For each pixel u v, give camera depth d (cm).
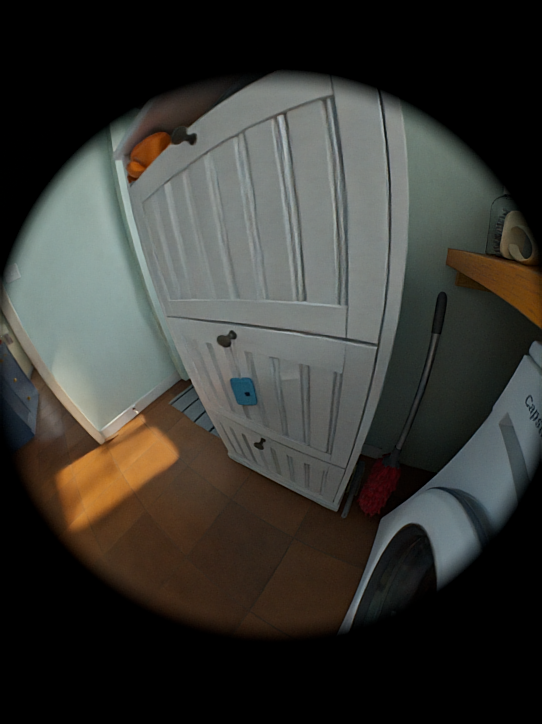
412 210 32.0
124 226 92.6
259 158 17.8
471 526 11.8
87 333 90.3
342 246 20.0
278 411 45.7
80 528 53.1
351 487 68.2
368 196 15.1
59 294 70.7
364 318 23.0
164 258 38.1
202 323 42.3
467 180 21.4
